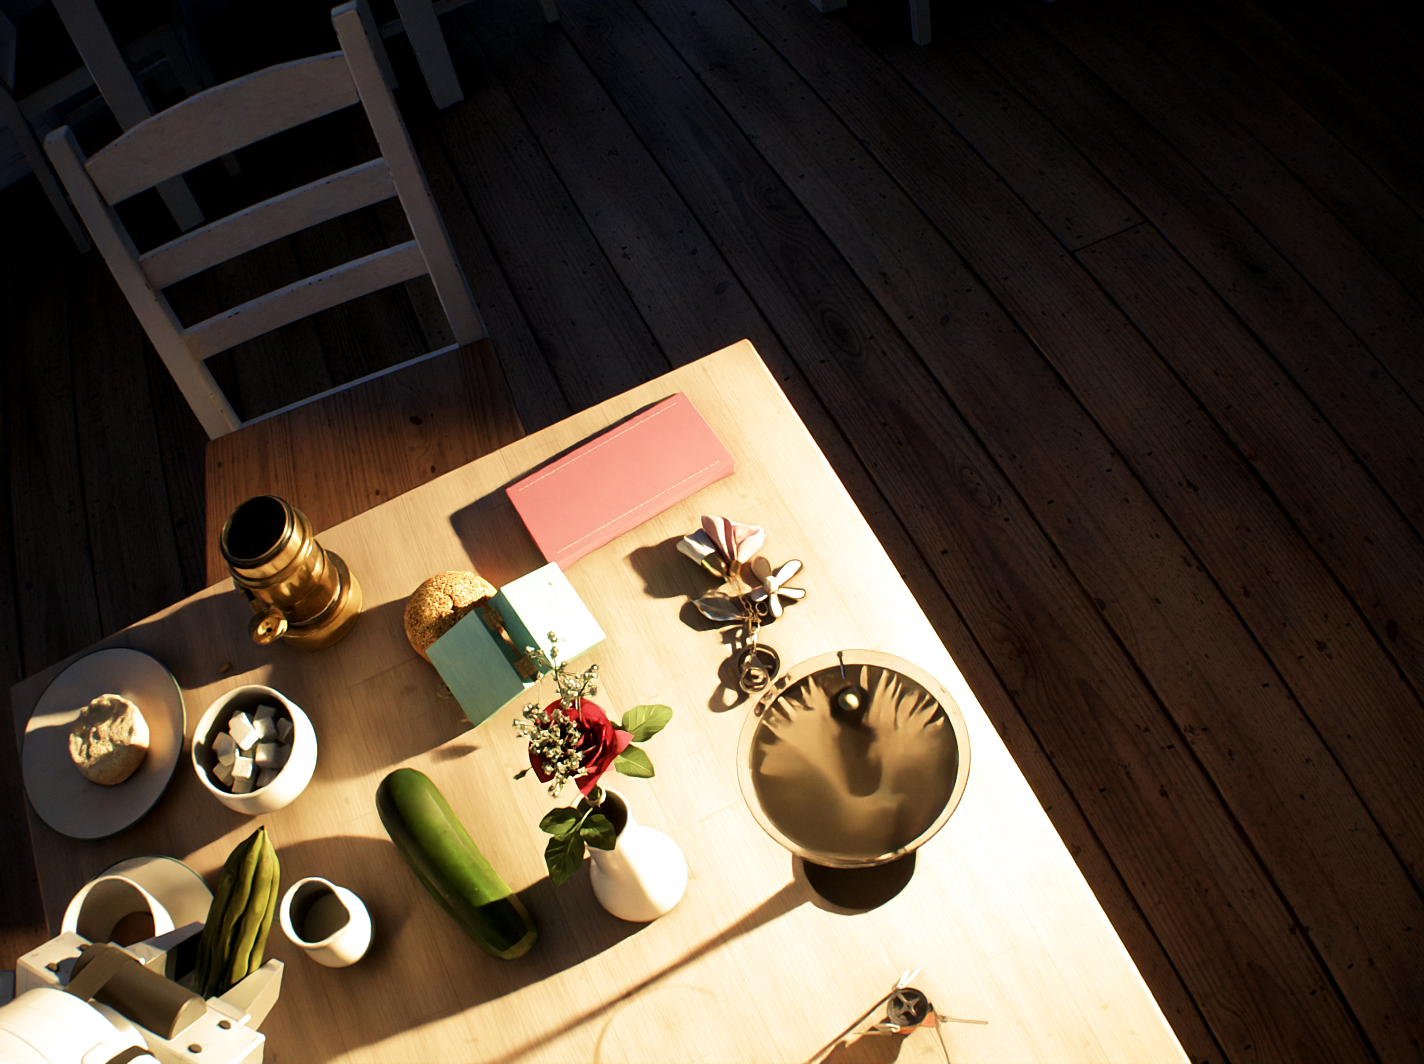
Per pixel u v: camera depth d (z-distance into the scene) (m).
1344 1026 1.259
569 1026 0.712
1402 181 1.982
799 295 1.998
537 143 2.310
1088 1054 0.656
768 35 2.404
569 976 0.730
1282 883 1.377
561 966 0.734
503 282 2.112
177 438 2.037
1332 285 1.869
